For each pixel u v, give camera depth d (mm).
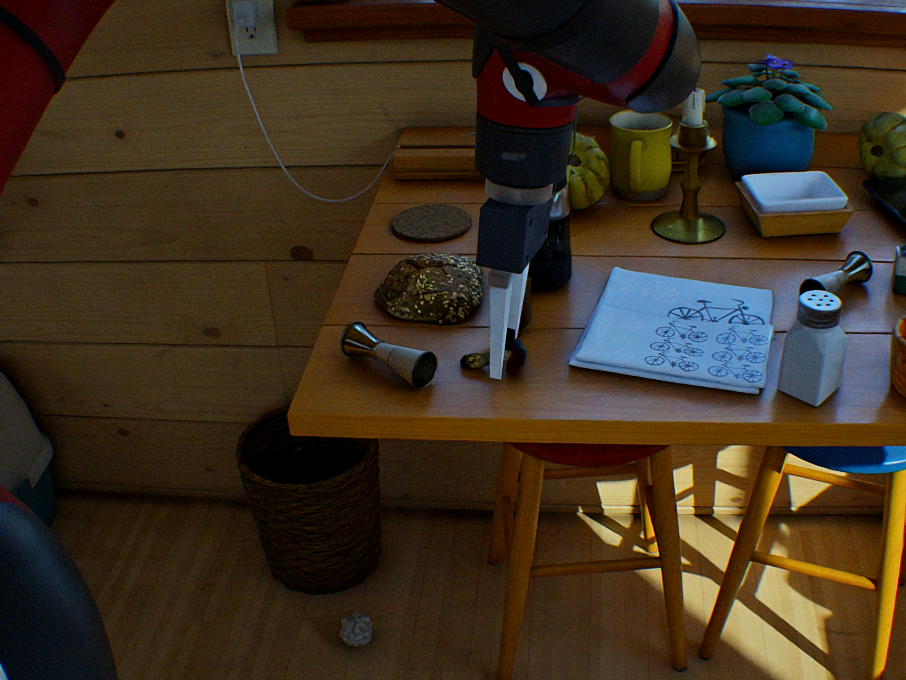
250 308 1823
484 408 990
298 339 1846
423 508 2020
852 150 1483
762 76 1517
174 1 1549
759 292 1124
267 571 1888
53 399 1980
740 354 1014
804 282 1105
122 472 2057
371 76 1585
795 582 1791
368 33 1535
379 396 1015
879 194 1300
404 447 1944
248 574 1882
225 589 1851
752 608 1747
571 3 627
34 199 1754
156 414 1969
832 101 1523
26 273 1835
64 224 1774
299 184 1692
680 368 998
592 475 1751
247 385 1910
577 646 1704
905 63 1476
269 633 1757
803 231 1248
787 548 1865
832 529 1898
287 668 1689
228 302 1822
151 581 1871
